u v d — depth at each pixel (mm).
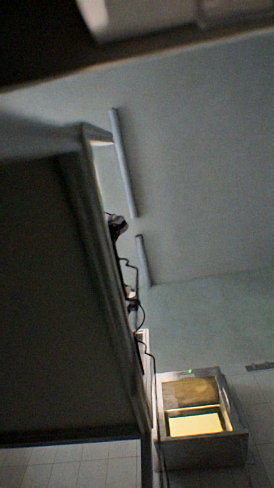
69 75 499
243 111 2359
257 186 2704
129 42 460
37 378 874
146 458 905
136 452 1536
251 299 2689
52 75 484
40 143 297
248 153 2541
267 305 2553
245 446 1282
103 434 997
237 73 2214
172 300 2942
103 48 464
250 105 2335
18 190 555
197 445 1273
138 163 2585
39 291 690
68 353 812
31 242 618
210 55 2151
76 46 462
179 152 2535
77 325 752
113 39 442
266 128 2430
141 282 3302
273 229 2949
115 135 2397
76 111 2351
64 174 540
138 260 3142
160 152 2534
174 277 3267
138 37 457
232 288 2938
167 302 2924
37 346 796
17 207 574
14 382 885
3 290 688
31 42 459
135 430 1002
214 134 2455
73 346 796
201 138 2472
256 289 2833
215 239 3008
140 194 2742
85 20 444
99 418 999
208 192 2734
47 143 319
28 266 651
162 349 2276
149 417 996
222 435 1229
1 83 489
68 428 1035
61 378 874
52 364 838
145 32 440
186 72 2209
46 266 651
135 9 358
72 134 445
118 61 477
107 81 2238
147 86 2259
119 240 3007
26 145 259
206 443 1264
